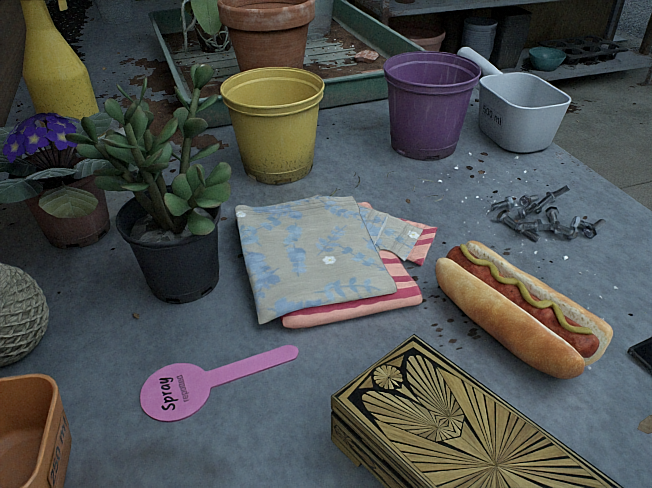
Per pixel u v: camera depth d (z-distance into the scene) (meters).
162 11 1.094
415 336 0.380
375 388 0.345
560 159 0.686
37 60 0.646
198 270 0.464
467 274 0.445
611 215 0.586
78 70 0.665
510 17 2.742
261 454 0.367
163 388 0.408
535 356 0.396
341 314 0.455
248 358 0.431
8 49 0.889
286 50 0.805
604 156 2.439
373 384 0.348
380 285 0.459
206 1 0.880
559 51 2.944
